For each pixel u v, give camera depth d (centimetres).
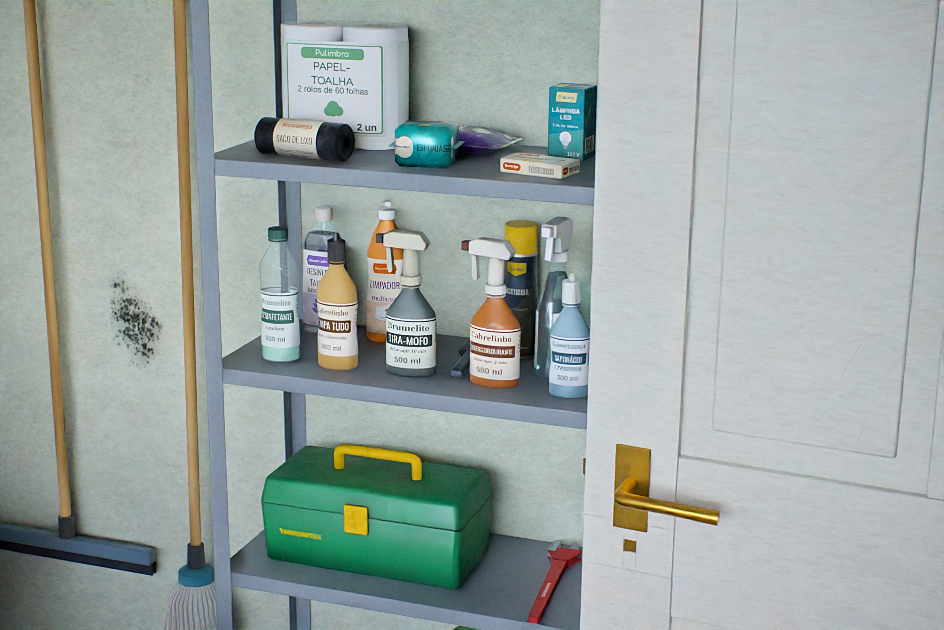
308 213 279.7
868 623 165.9
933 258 154.0
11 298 307.0
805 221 157.9
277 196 280.9
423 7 261.8
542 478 278.3
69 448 312.3
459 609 254.2
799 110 155.2
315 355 263.6
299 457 276.5
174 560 311.0
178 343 296.7
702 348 166.8
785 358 162.6
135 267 295.3
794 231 158.7
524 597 258.7
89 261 298.4
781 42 154.2
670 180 162.3
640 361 169.1
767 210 159.3
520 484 280.2
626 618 178.3
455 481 266.3
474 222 269.3
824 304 159.3
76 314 302.8
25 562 324.2
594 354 171.2
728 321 164.2
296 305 258.1
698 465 169.5
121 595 318.0
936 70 149.2
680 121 160.2
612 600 178.4
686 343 167.4
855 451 162.1
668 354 167.5
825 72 153.2
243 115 278.8
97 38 284.6
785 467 166.3
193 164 285.0
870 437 161.0
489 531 274.5
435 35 262.5
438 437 283.2
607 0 160.1
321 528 265.7
